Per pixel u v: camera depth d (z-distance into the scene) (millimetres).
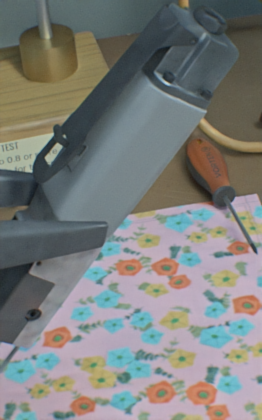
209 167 910
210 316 807
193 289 831
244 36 1120
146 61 572
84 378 770
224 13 1187
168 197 923
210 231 883
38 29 951
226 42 581
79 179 597
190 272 847
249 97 1032
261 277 836
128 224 898
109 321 812
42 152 606
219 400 744
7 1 1143
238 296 821
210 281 837
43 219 616
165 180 942
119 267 858
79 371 775
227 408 738
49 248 594
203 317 807
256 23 1139
